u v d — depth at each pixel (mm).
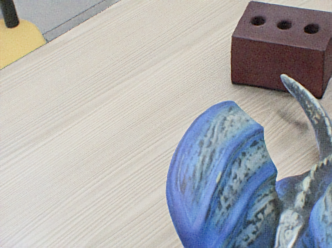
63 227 624
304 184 494
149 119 696
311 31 687
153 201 633
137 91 722
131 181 649
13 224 632
